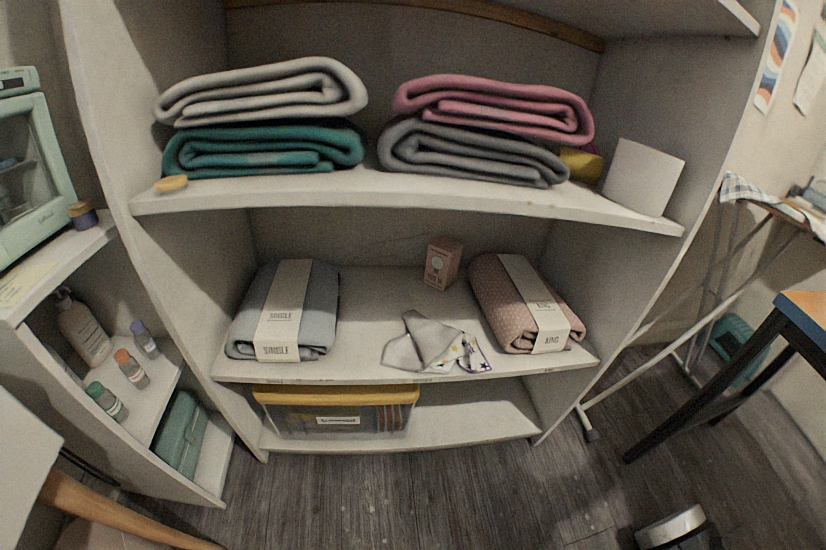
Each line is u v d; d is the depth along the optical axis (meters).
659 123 0.372
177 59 0.291
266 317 0.516
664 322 1.118
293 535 0.566
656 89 0.359
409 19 0.435
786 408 0.793
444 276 0.685
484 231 0.752
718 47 0.225
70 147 0.429
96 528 0.347
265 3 0.371
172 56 0.279
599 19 0.349
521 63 0.495
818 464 0.537
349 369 0.508
